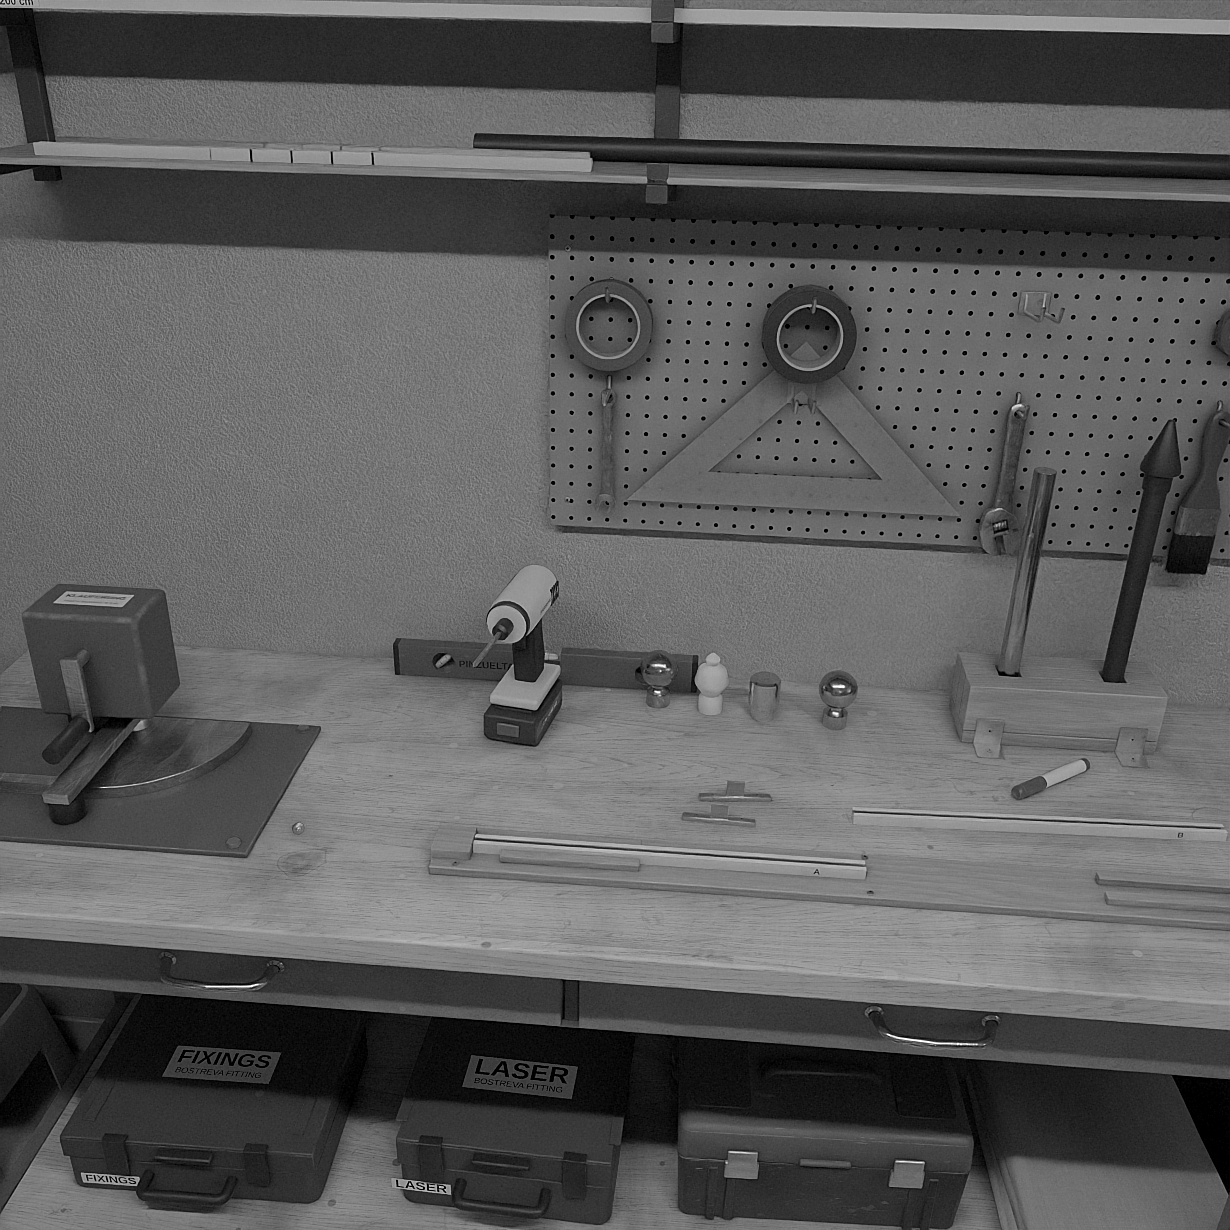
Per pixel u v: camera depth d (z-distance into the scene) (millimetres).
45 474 1756
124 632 1489
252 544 1778
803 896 1343
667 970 1261
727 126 1471
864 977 1243
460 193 1533
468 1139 1654
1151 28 1230
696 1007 1354
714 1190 1664
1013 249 1483
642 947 1273
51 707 1548
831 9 1406
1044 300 1500
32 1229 1661
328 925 1294
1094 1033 1322
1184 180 1388
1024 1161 1678
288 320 1624
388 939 1277
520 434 1667
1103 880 1360
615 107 1472
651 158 1436
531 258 1561
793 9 1409
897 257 1499
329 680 1772
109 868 1373
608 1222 1689
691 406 1605
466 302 1593
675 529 1684
